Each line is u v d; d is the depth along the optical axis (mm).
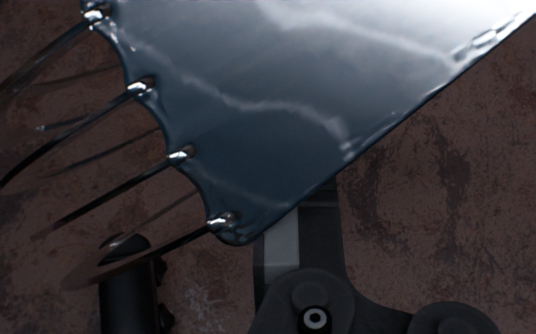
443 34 97
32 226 375
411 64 97
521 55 456
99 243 374
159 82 92
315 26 95
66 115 407
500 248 392
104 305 316
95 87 417
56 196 384
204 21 93
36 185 155
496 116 433
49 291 360
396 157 413
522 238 396
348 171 406
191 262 373
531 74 449
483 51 98
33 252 369
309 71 95
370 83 96
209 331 357
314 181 96
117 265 109
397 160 412
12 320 352
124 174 393
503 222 400
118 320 312
